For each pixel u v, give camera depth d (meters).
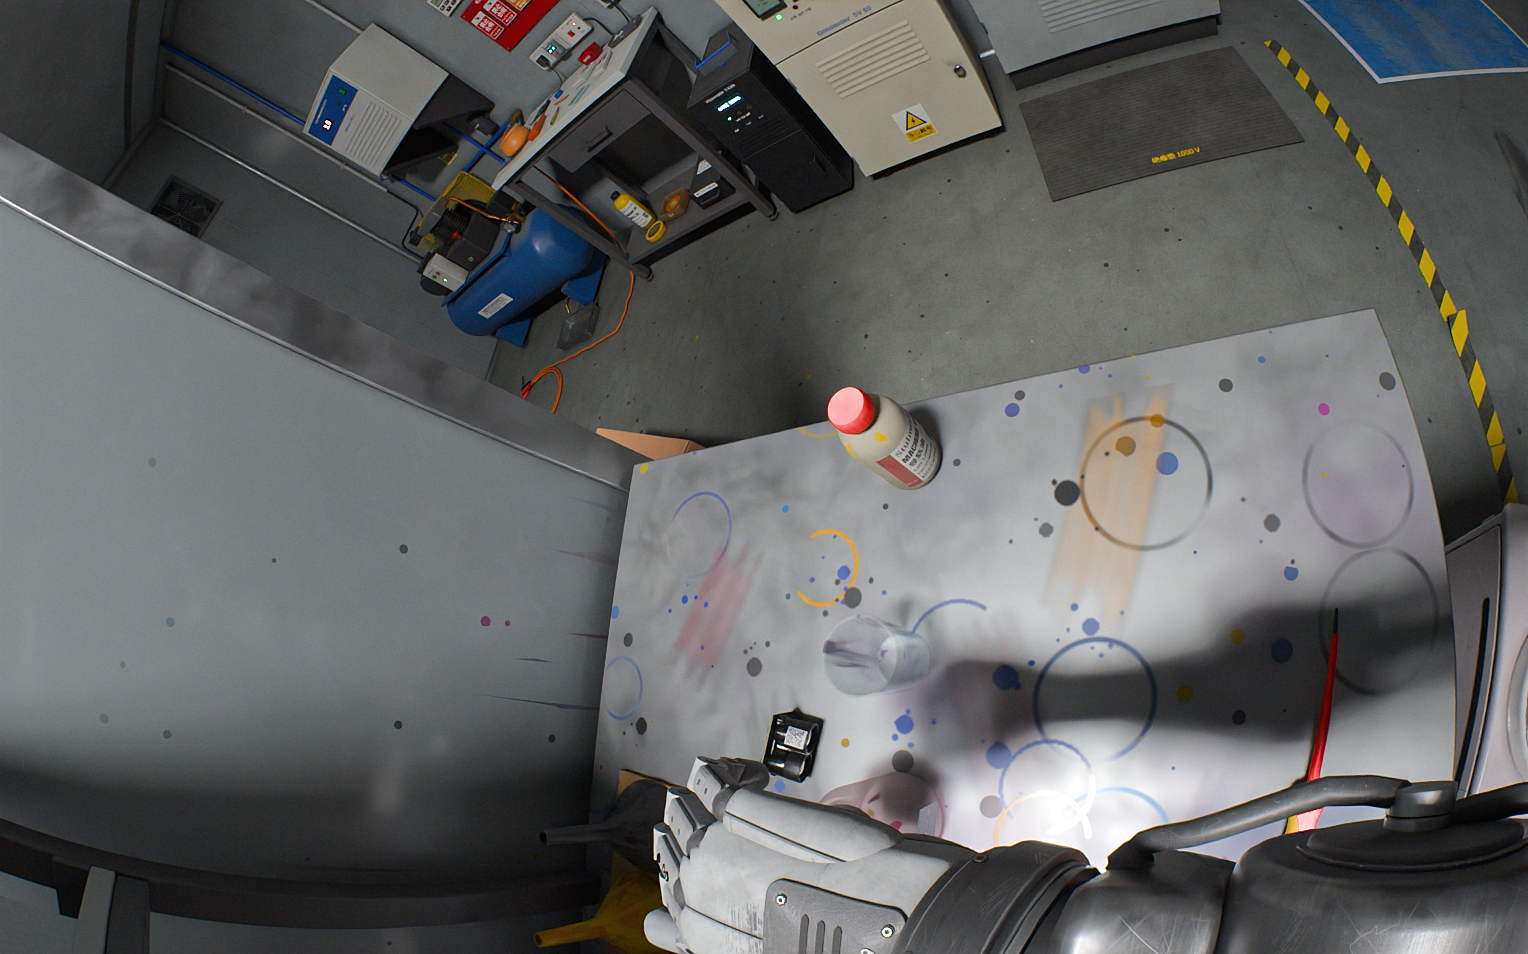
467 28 1.685
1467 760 0.203
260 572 0.324
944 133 1.552
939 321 1.497
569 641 0.548
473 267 2.629
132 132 1.451
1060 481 0.343
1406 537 0.184
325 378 0.388
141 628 0.236
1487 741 0.181
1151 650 0.272
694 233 2.465
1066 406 0.356
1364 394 0.220
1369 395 0.217
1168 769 0.240
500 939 0.394
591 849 0.478
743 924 0.125
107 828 0.163
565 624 0.548
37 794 0.122
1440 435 0.596
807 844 0.130
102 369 0.228
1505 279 0.479
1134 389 0.328
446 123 2.098
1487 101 0.448
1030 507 0.351
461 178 2.500
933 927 0.091
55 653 0.171
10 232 0.144
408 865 0.355
